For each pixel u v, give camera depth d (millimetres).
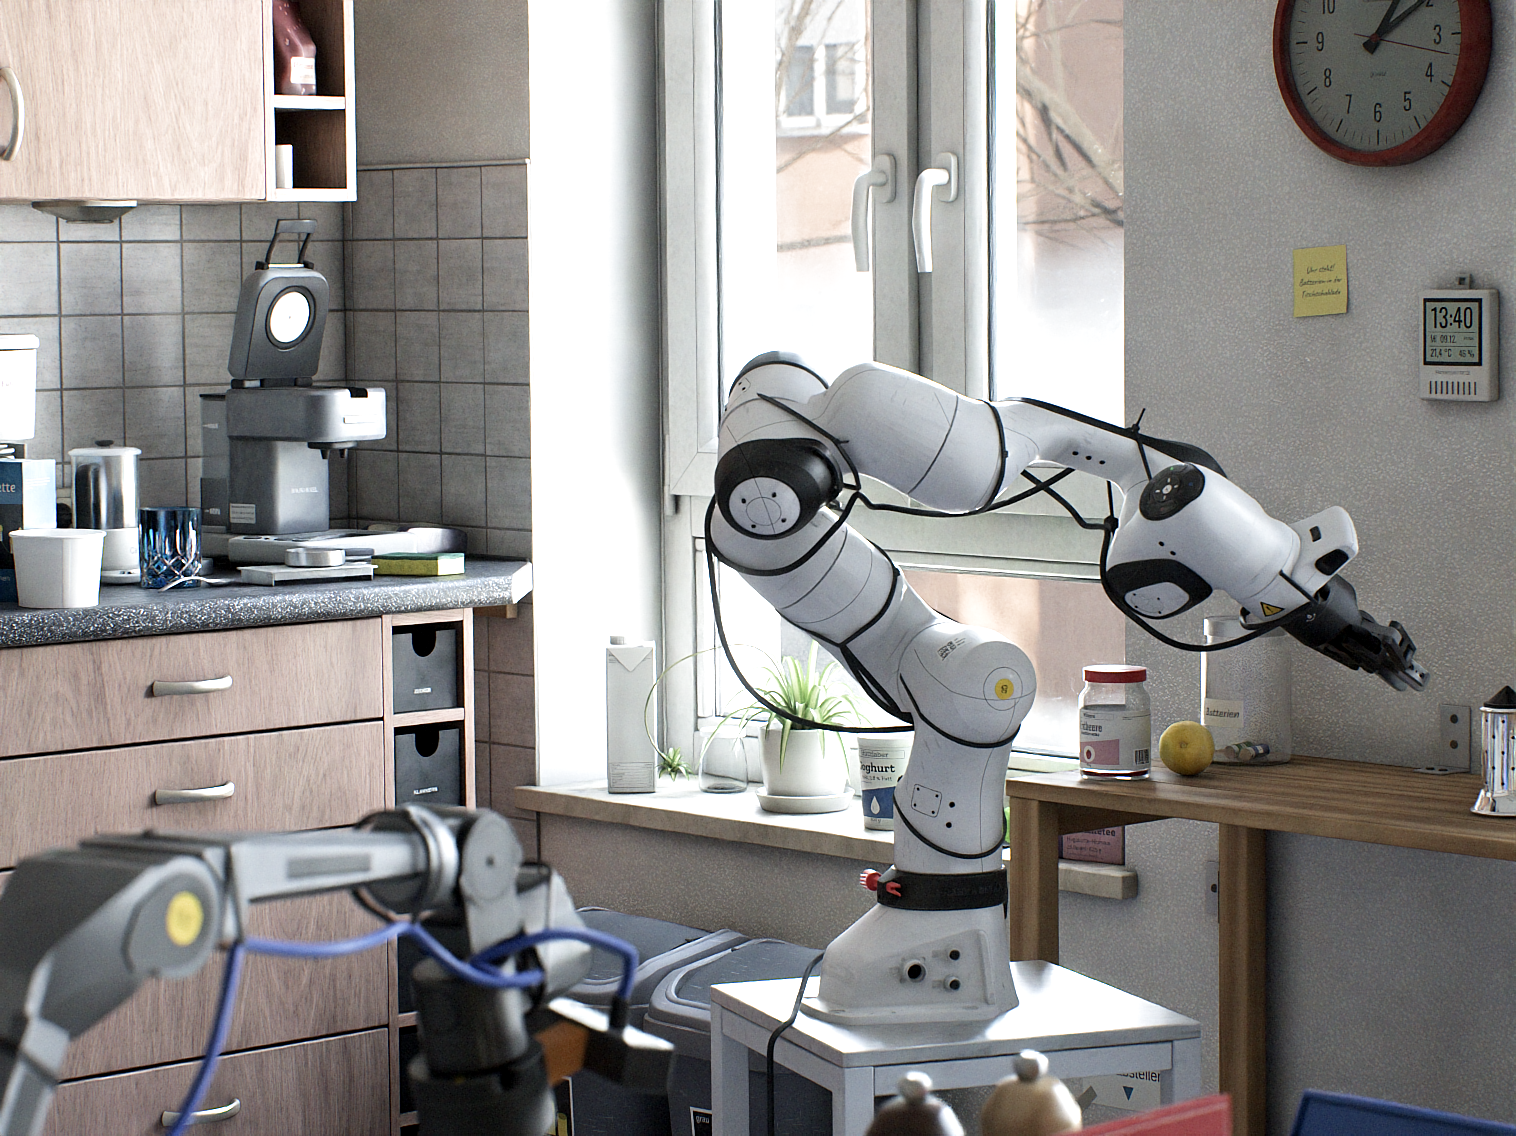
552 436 5492
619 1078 2144
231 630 4962
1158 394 4615
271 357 5410
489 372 5524
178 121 5154
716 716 5607
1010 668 3867
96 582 4836
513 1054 2143
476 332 5541
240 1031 5001
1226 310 4530
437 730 5260
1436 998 4365
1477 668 4296
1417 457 4340
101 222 5152
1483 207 4254
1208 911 4601
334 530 5476
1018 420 3808
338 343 5757
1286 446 4476
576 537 5531
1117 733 4243
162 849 1911
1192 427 4579
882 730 3937
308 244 5430
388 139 5676
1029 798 4261
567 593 5525
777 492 3729
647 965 4964
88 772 4828
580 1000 4954
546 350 5477
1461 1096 4347
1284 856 4515
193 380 5589
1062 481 5021
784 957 4859
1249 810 4031
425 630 5266
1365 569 4403
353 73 5344
